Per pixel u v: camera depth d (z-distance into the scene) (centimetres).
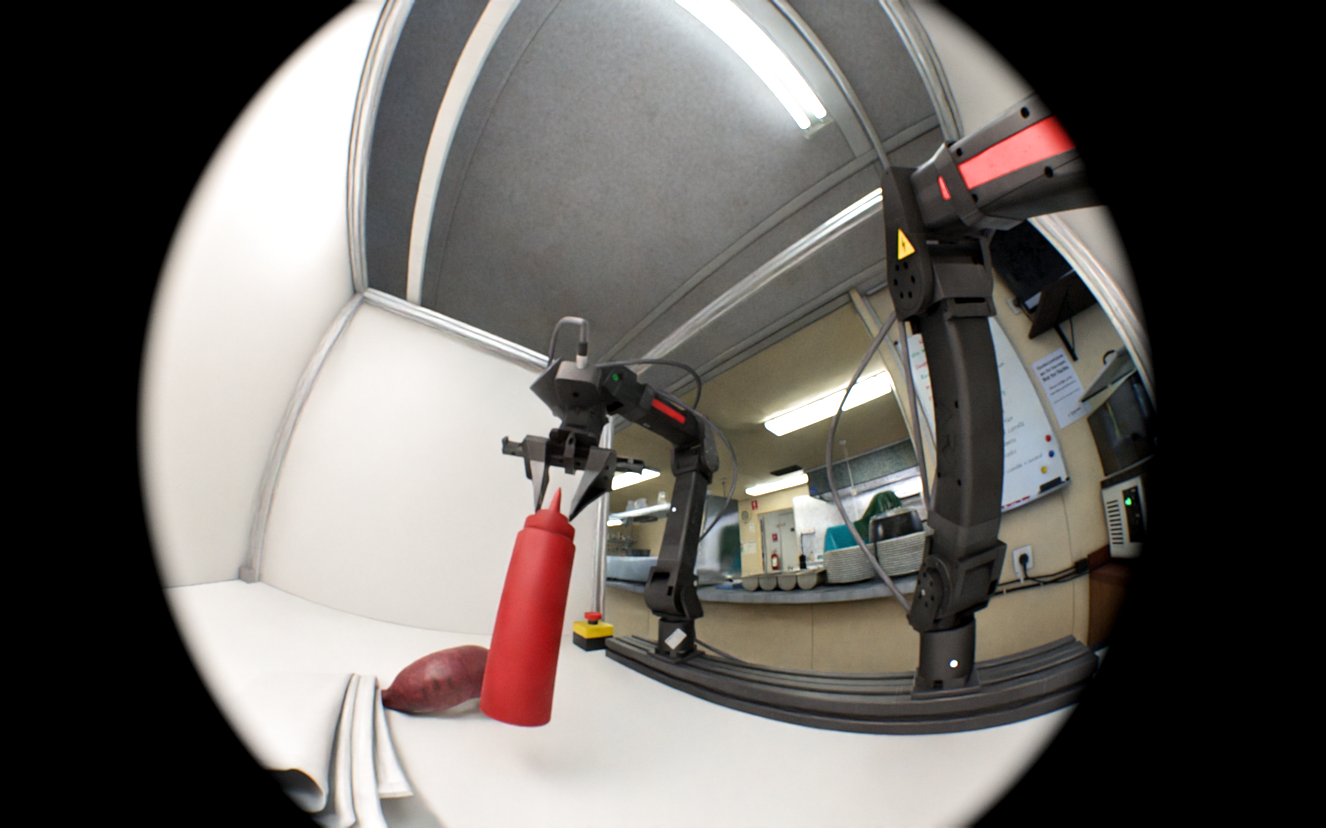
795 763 12.2
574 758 15.1
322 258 27.1
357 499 39.6
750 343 168.3
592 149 73.2
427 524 48.6
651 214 98.8
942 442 15.8
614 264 121.7
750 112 57.5
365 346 47.8
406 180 66.6
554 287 132.5
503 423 68.2
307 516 30.4
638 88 53.1
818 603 102.9
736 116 59.7
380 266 100.4
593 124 64.4
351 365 44.6
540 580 18.9
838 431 280.0
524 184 82.7
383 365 50.4
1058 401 35.5
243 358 14.7
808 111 49.9
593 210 96.5
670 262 120.4
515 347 74.0
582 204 93.7
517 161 73.5
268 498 23.3
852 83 36.6
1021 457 48.5
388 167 58.1
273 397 24.7
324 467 35.8
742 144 69.1
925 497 18.2
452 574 48.3
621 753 16.6
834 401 214.1
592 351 179.0
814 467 396.4
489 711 11.7
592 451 29.6
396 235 88.2
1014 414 53.2
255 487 20.7
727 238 106.9
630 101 57.3
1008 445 54.2
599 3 24.2
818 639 95.3
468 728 15.6
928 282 12.8
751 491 501.4
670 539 46.5
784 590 120.3
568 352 179.4
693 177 83.3
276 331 21.5
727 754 15.7
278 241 14.0
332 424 39.1
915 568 77.8
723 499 210.6
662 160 77.7
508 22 24.6
